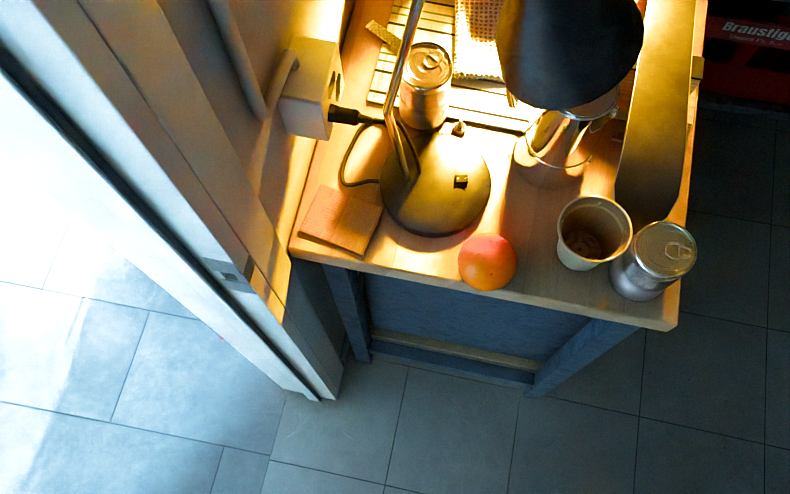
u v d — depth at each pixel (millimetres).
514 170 990
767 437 1721
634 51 632
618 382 1765
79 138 464
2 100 417
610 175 986
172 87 494
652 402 1748
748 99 1920
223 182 629
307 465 1700
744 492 1680
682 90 928
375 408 1744
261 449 1713
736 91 1894
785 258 1874
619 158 995
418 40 1059
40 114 425
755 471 1695
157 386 1766
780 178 1951
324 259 962
